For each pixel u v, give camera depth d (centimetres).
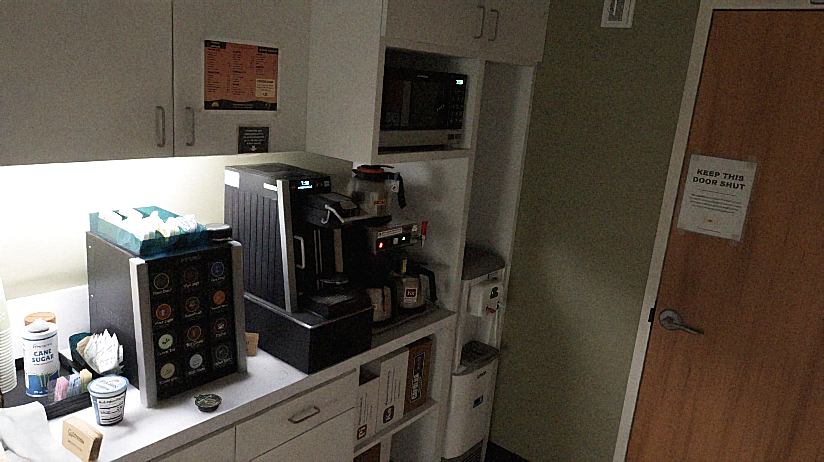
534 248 265.9
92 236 169.9
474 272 249.1
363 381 224.2
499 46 223.8
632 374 244.1
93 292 174.8
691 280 225.9
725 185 214.1
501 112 263.7
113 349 163.4
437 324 231.3
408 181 248.5
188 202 208.5
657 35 221.8
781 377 211.2
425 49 194.5
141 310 152.7
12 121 135.6
